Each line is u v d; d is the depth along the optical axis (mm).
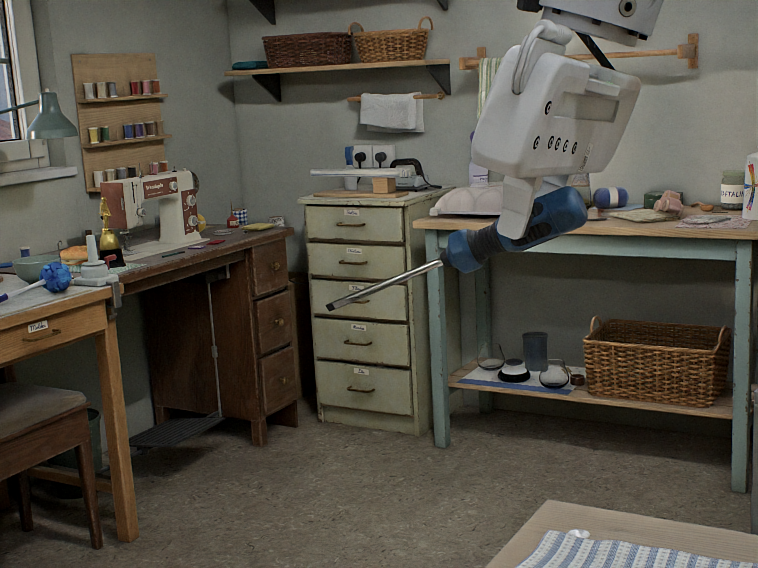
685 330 3372
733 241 2905
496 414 3834
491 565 859
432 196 3613
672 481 3148
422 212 3562
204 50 4014
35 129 2934
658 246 3014
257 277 3507
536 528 923
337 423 3826
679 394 3147
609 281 3571
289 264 4238
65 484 3245
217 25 4074
